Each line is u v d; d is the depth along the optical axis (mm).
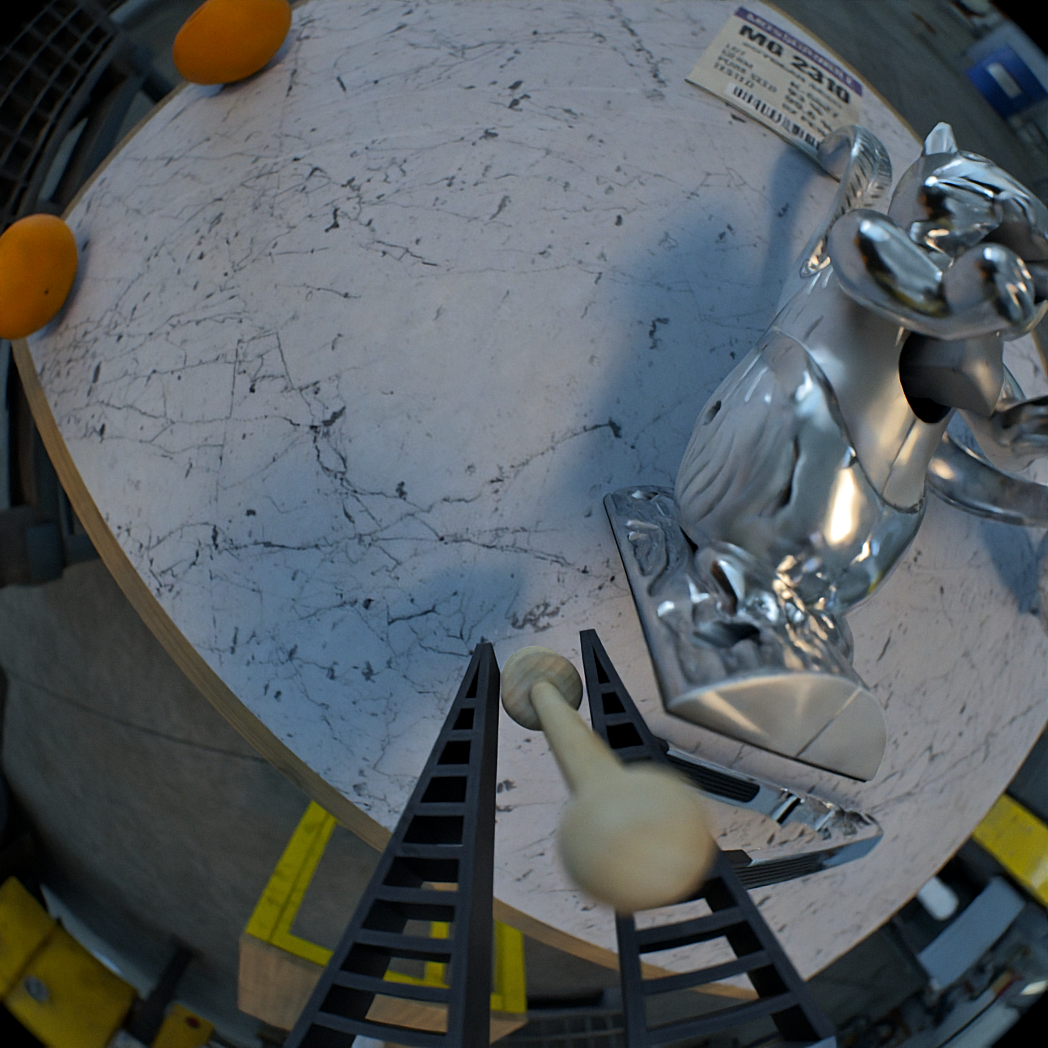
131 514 160
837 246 56
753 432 83
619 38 137
